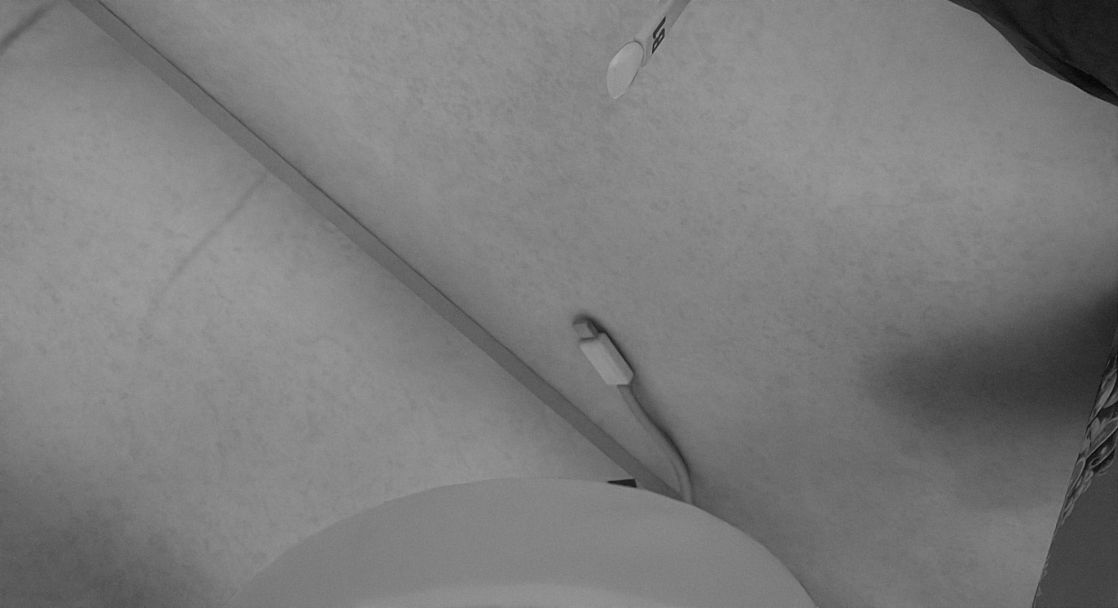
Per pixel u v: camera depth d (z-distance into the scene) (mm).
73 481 321
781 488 396
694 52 265
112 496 325
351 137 359
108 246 349
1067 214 248
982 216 261
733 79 265
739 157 284
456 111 324
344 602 67
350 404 377
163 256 357
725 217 303
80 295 339
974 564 374
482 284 388
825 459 369
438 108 327
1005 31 166
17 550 307
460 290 398
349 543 106
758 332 334
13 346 324
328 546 108
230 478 346
